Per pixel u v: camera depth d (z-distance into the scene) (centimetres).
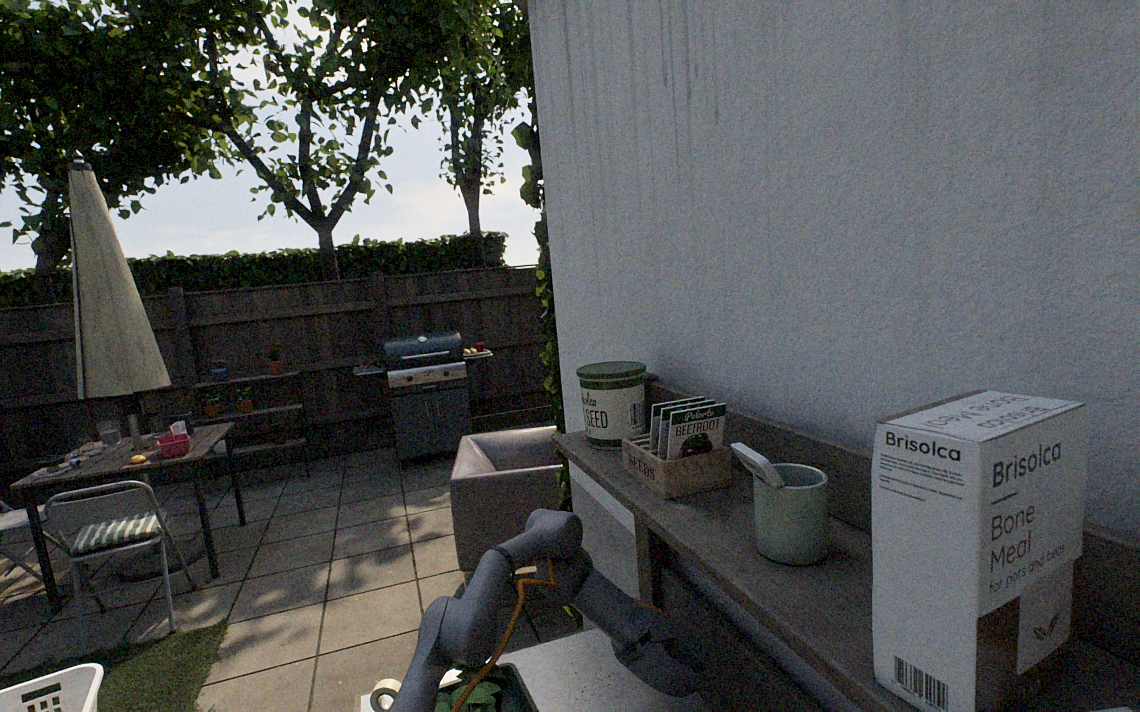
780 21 66.2
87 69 700.2
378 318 538.2
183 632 274.4
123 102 731.1
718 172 81.3
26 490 293.5
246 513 421.4
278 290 517.4
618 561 140.7
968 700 33.1
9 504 473.6
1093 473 42.4
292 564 335.0
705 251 87.0
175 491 486.0
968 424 33.8
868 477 57.6
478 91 1053.8
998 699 34.0
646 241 104.7
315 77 784.1
